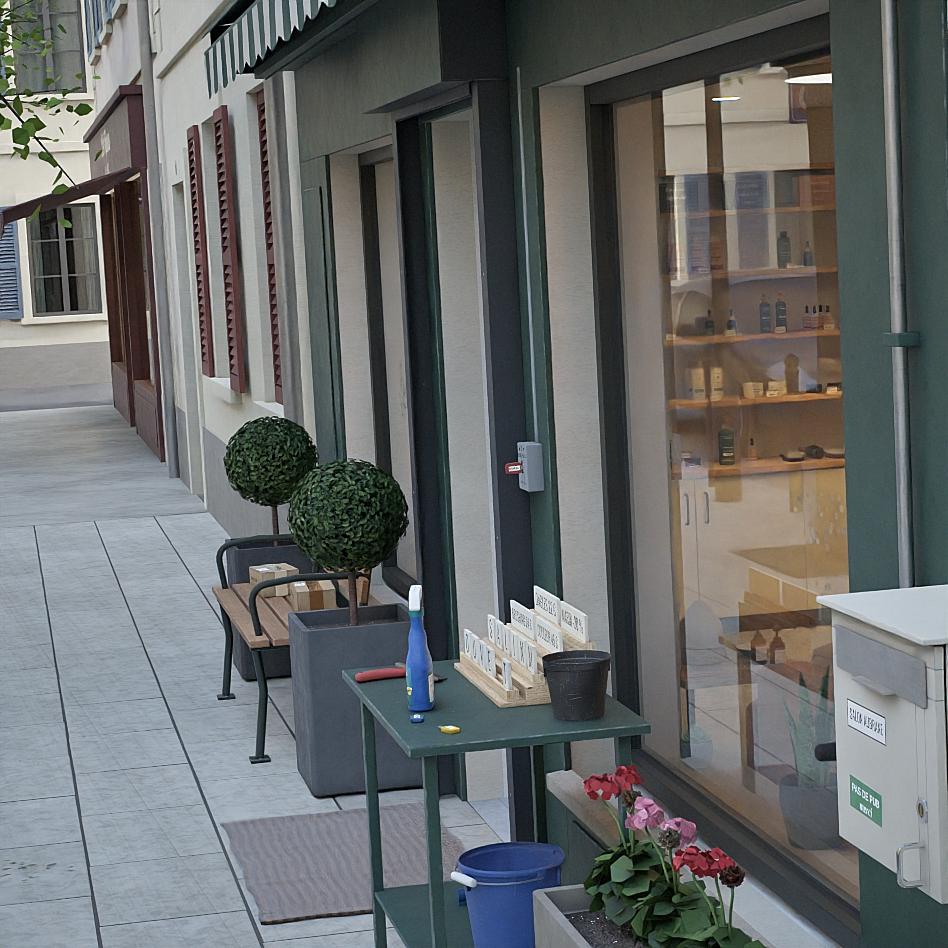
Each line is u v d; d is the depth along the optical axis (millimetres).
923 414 3286
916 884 2506
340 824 6832
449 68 5663
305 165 9430
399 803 7075
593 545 5621
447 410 6918
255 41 7335
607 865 4361
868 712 2641
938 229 3185
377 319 8937
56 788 7521
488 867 4958
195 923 5921
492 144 5706
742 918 4378
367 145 8197
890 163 3265
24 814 7190
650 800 4139
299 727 7389
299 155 9587
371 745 5362
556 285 5536
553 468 5579
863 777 2674
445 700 4968
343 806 7074
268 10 6927
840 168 3533
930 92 3177
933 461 3263
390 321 9000
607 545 5601
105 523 14955
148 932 5864
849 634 2673
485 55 5680
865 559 3552
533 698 4868
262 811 7065
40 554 13546
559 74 5198
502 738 4562
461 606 6987
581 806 5330
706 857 3835
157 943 5766
